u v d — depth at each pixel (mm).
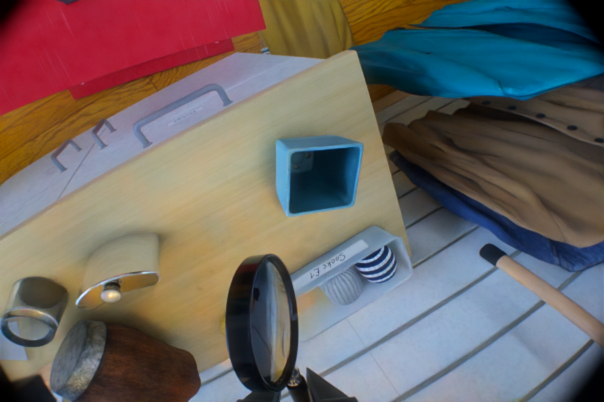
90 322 380
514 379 385
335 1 1006
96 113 941
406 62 520
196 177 371
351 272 494
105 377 338
